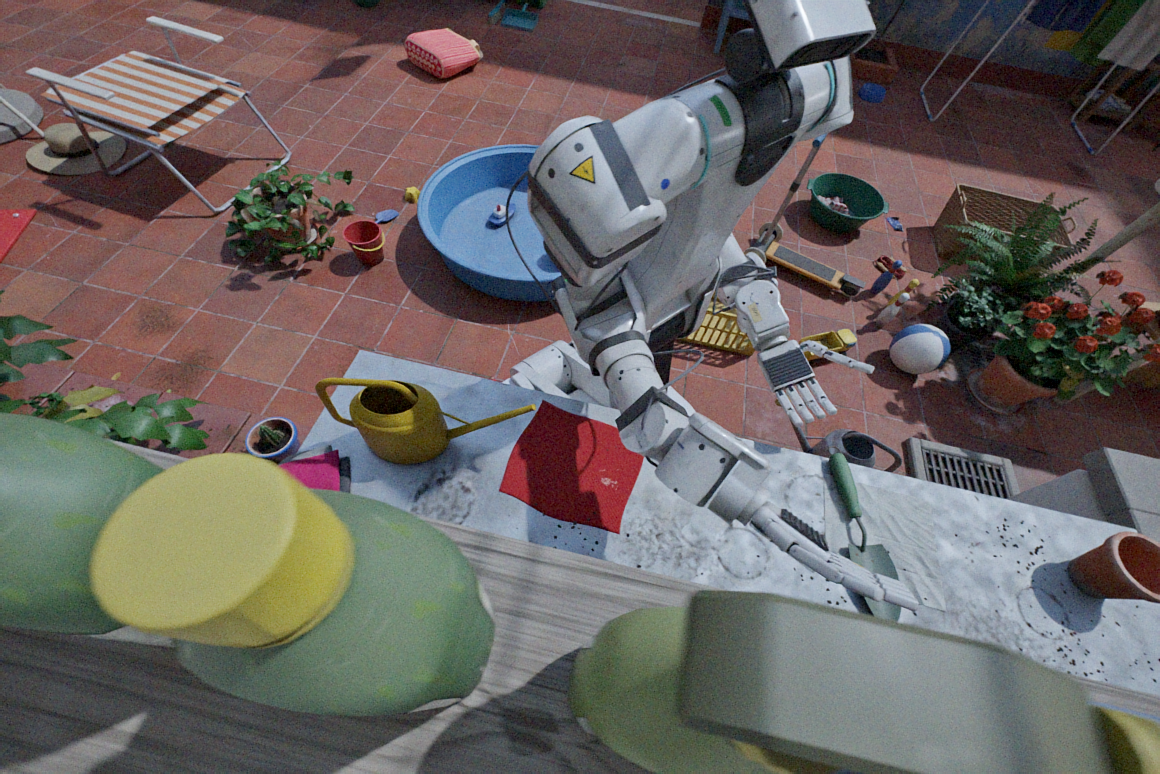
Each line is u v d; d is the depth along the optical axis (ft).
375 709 0.480
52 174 7.536
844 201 8.933
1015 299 6.829
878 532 2.745
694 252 2.383
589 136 1.669
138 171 7.752
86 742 0.860
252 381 5.915
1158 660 2.513
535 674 0.979
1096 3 9.130
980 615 2.553
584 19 12.357
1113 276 5.382
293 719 0.904
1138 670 2.477
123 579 0.314
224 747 0.873
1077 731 0.283
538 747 0.915
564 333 6.769
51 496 0.510
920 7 11.520
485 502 2.635
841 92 2.274
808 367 2.927
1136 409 6.991
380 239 6.884
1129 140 11.524
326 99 9.340
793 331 7.191
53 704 0.884
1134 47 9.506
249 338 6.246
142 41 9.855
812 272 7.589
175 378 5.842
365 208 7.776
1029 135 11.195
